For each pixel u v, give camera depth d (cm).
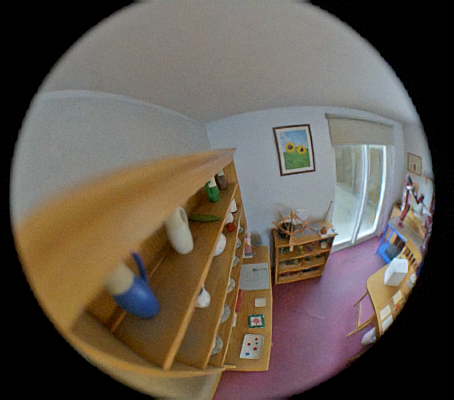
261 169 138.3
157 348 10.6
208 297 38.1
